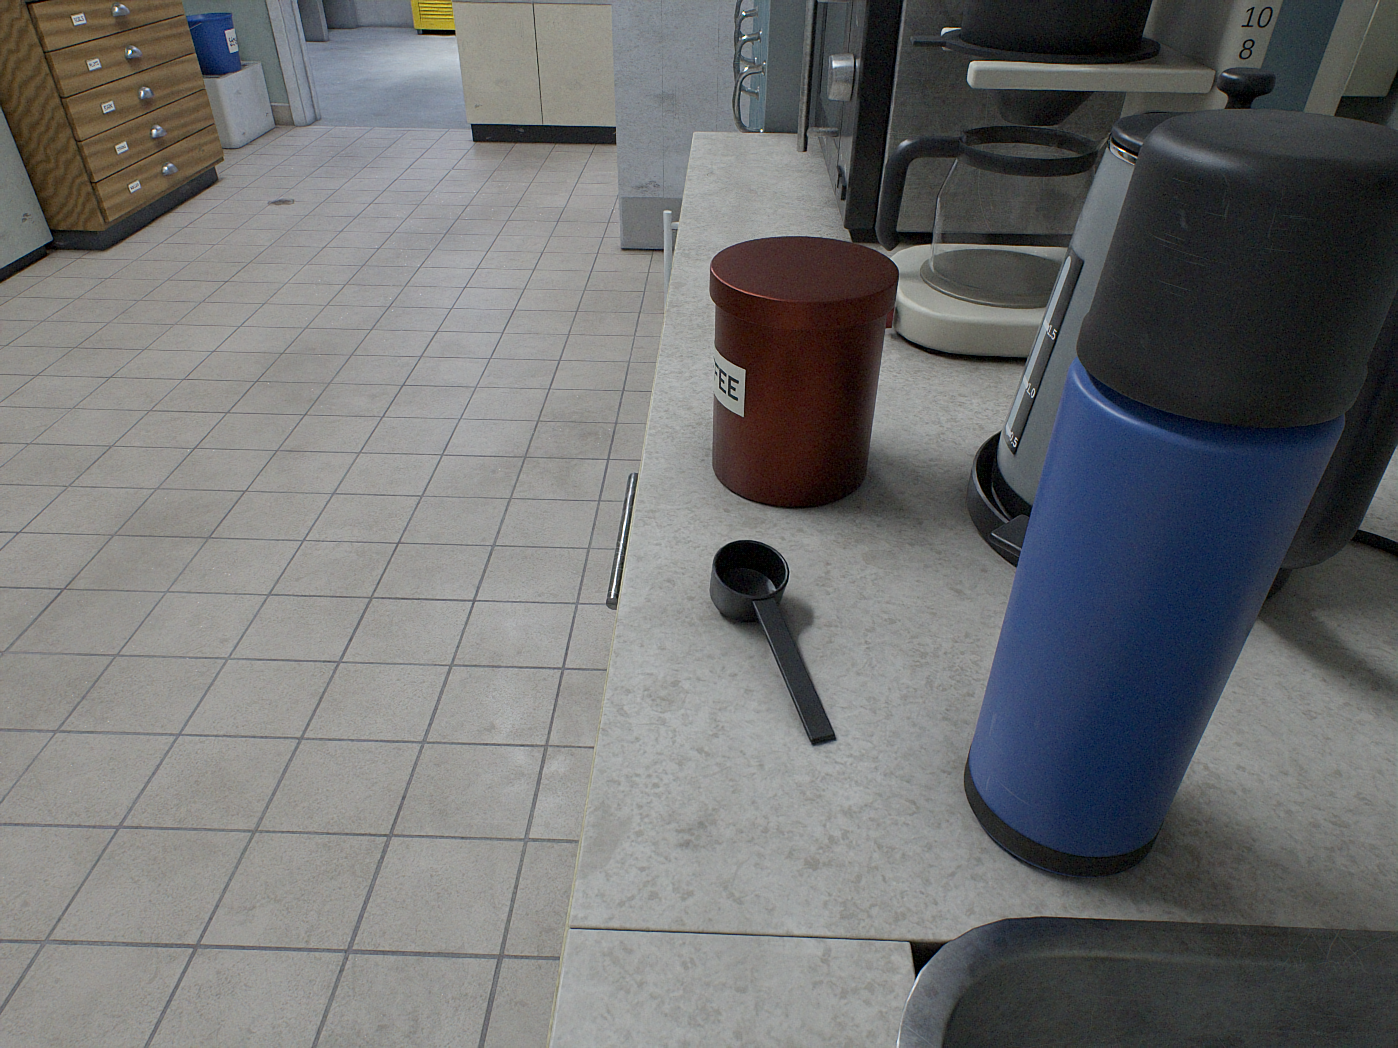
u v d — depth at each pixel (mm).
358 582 1953
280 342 2907
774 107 1350
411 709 1664
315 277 3355
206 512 2155
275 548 2047
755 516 569
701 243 972
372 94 5896
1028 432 517
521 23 4579
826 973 336
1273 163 224
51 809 1487
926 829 386
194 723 1634
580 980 333
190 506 2175
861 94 892
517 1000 1244
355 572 1980
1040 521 314
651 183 3470
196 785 1526
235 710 1659
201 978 1266
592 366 2793
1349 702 447
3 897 1362
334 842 1440
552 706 1673
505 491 2239
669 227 1359
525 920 1337
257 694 1691
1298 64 611
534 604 1901
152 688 1702
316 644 1799
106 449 2377
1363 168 220
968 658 469
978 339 735
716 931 349
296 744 1598
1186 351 250
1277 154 226
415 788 1524
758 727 431
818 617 493
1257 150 229
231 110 4693
